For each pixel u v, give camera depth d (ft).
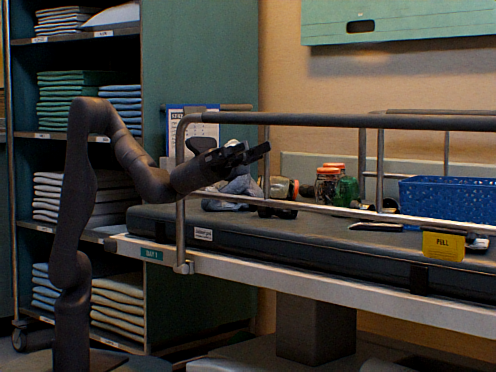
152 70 8.761
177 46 8.972
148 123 8.783
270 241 6.536
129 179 10.675
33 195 11.247
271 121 6.088
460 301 5.374
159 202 6.430
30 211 11.235
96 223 10.327
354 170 9.061
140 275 10.278
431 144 8.423
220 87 9.462
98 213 10.399
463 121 4.948
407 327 8.820
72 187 6.972
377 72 8.840
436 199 6.301
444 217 6.298
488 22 7.723
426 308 5.410
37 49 11.106
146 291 8.955
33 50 11.065
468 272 5.284
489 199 6.124
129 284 9.771
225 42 9.458
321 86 9.412
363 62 8.961
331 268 6.114
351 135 9.152
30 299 12.131
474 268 5.256
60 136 10.060
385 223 6.429
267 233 6.564
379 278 5.807
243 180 7.539
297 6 9.573
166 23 8.840
